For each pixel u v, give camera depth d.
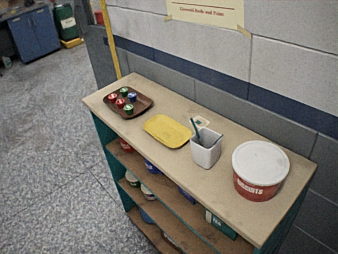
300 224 0.748
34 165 2.160
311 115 0.581
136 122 0.912
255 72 0.677
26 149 2.362
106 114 0.984
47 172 2.067
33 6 3.996
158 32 0.960
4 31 4.311
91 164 2.076
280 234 0.648
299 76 0.570
